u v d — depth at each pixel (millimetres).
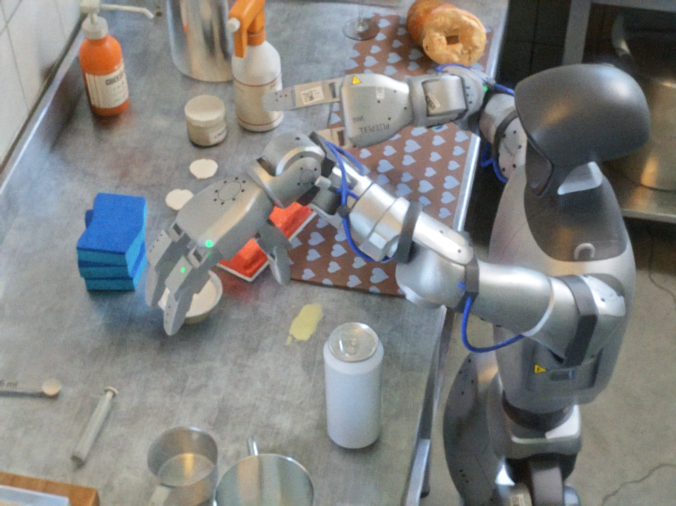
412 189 1825
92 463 1536
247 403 1591
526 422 1724
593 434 2634
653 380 2722
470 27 1972
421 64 2006
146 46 2051
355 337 1450
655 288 2889
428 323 1671
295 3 2119
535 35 3126
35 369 1630
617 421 2654
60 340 1660
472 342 2795
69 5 1950
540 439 1714
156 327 1672
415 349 1643
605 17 3047
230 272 1731
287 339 1655
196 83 1990
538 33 3119
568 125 1326
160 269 1322
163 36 2067
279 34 2066
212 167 1860
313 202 1318
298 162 1284
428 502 2534
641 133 1345
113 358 1640
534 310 1342
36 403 1595
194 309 1652
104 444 1554
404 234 1296
